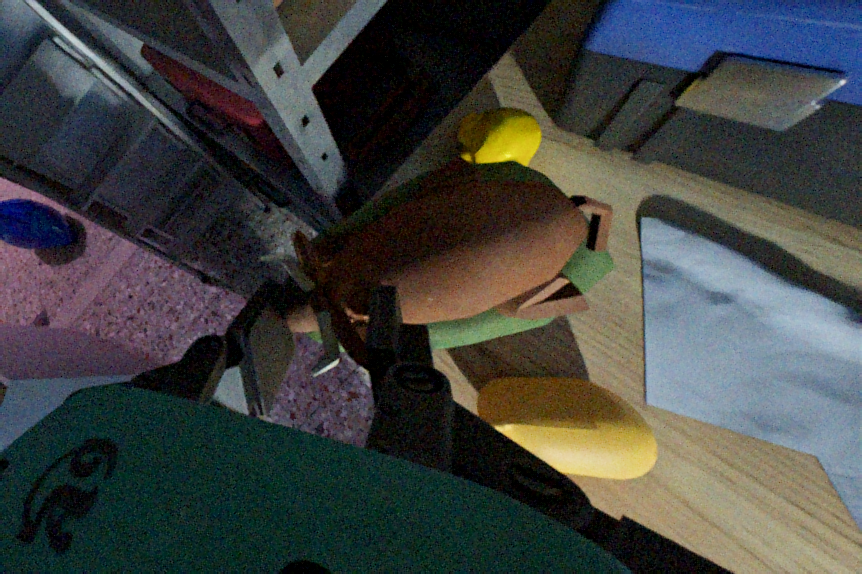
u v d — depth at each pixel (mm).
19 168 1174
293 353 137
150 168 1519
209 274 1480
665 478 239
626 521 51
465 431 68
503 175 142
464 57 664
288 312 132
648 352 263
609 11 229
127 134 1080
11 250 2412
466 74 651
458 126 394
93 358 1253
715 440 234
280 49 252
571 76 286
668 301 267
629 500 243
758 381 234
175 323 1479
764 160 237
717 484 228
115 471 58
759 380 234
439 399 70
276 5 318
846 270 232
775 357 233
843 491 206
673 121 252
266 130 640
